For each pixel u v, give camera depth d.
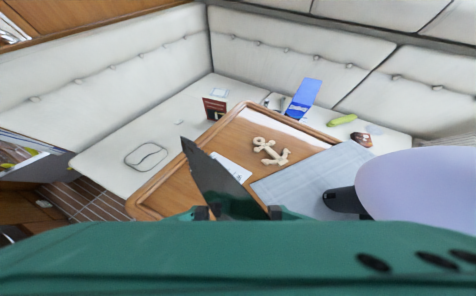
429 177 0.146
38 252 0.053
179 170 0.392
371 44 0.594
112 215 1.124
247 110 0.527
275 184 0.378
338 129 0.817
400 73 0.637
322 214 0.343
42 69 0.460
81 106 0.600
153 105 0.884
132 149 0.713
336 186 0.381
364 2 0.497
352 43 0.616
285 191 0.369
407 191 0.154
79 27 0.532
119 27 0.560
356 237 0.057
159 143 0.731
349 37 0.609
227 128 0.478
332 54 0.677
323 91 0.849
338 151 0.431
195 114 0.842
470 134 0.636
